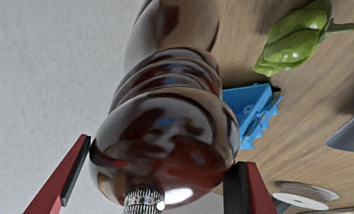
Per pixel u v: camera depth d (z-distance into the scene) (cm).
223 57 19.5
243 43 17.3
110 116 5.6
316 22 12.0
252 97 21.7
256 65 15.1
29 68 13.2
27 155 17.3
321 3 12.0
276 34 13.3
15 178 17.8
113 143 5.2
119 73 19.6
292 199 38.6
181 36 7.1
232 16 15.7
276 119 24.0
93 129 21.8
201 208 80.1
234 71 20.5
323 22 11.9
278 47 13.3
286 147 28.2
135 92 6.4
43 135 17.3
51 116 16.7
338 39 13.8
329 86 17.2
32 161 18.1
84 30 14.4
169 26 7.5
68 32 13.7
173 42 7.0
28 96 14.3
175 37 7.1
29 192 20.2
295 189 36.9
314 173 31.0
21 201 20.1
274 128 25.7
